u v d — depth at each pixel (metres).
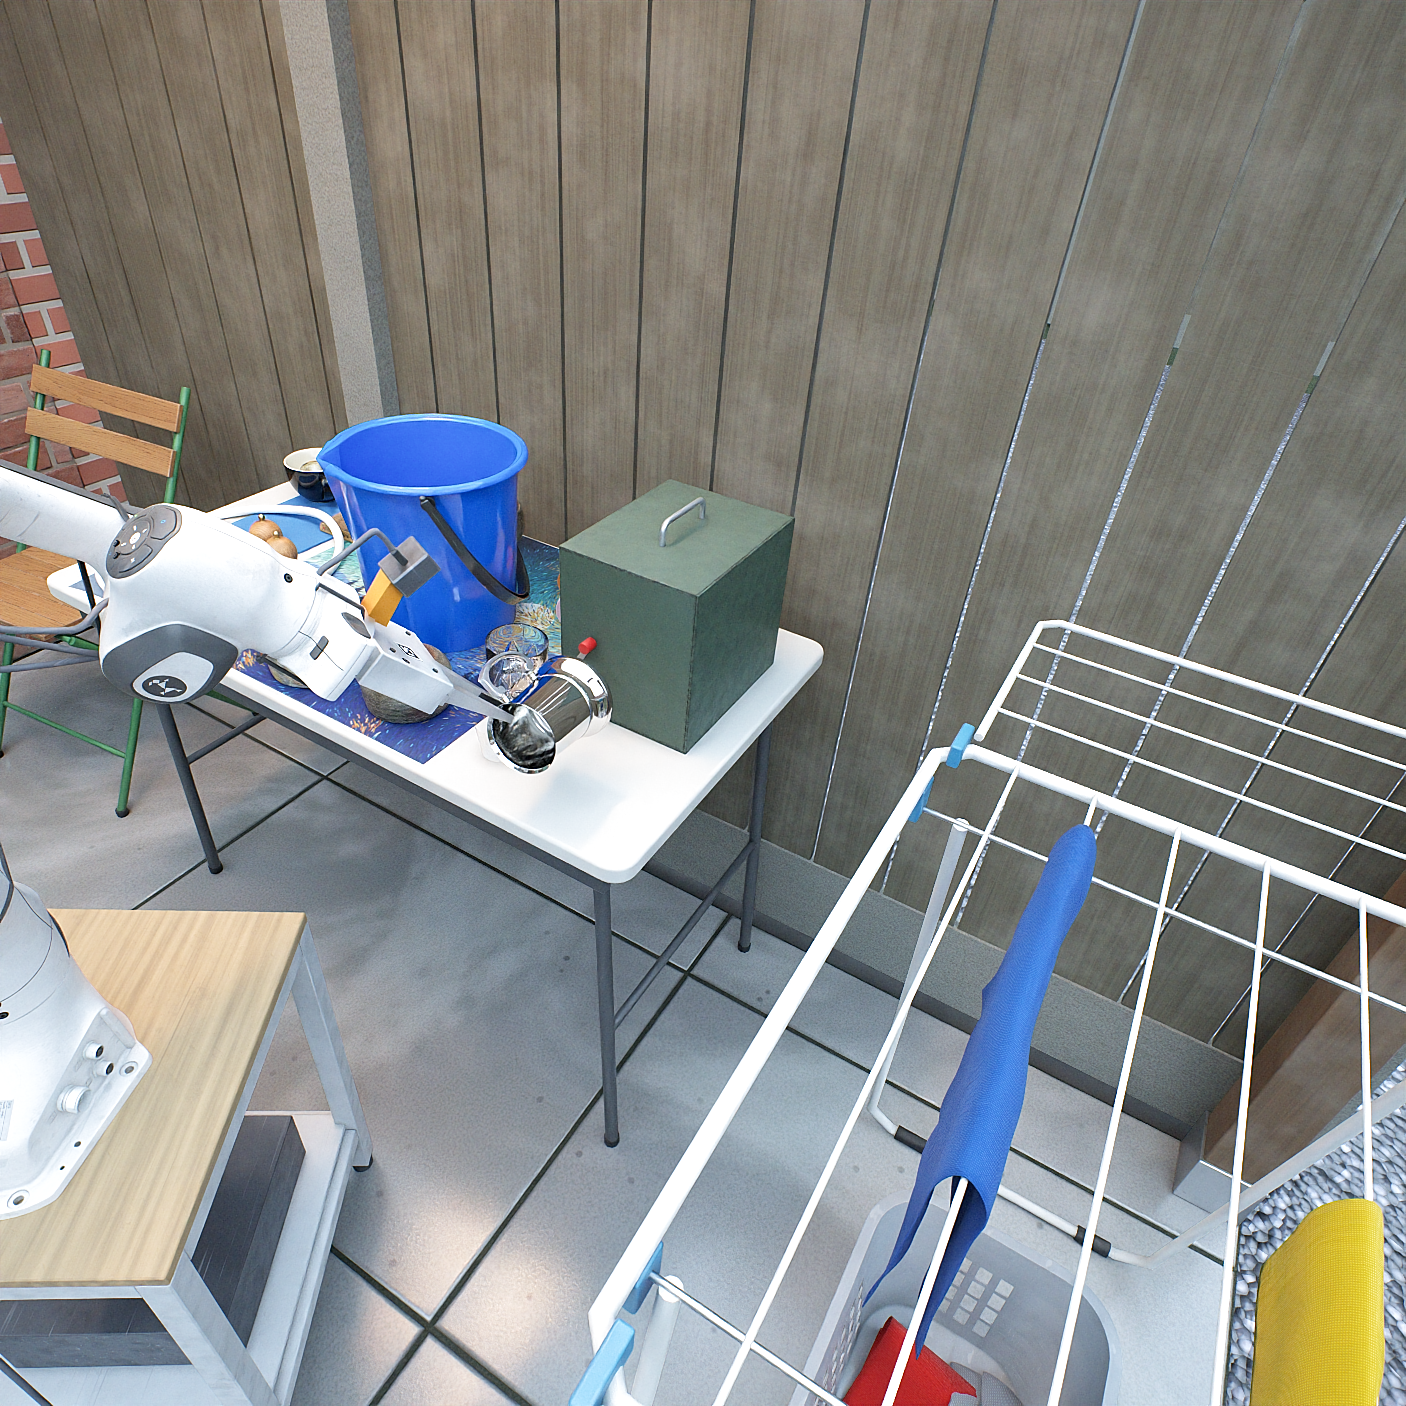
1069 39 0.947
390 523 1.189
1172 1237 1.447
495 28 1.255
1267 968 1.378
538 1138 1.498
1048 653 1.298
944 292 1.130
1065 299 1.067
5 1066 0.815
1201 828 1.313
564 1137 1.505
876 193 1.113
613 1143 1.486
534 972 1.753
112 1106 0.888
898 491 1.292
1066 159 0.999
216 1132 0.885
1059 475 1.169
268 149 1.567
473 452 1.367
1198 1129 1.500
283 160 1.562
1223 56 0.893
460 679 0.968
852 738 1.559
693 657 1.093
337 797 2.091
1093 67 0.948
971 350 1.148
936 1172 0.633
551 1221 1.397
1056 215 1.030
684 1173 0.582
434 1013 1.667
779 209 1.182
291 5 1.354
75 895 1.821
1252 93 0.896
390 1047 1.608
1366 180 0.886
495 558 1.279
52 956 0.830
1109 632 1.238
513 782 1.122
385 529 1.198
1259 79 0.888
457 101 1.339
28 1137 0.812
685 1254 1.374
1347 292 0.934
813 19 1.055
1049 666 1.308
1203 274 5.594
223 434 2.045
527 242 1.398
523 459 1.243
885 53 1.036
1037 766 1.400
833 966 1.816
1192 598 1.161
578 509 1.616
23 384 2.199
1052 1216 1.438
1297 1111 1.297
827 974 1.797
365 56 1.380
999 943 1.621
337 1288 1.305
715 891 1.546
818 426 1.305
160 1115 0.894
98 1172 0.848
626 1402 0.485
